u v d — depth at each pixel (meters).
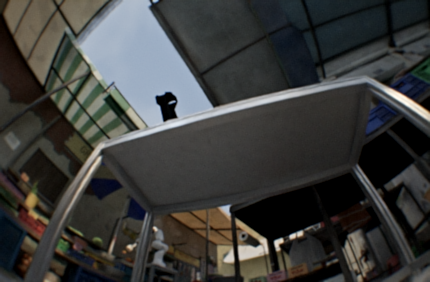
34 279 0.169
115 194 3.146
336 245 0.518
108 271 1.193
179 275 3.768
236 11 2.062
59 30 1.946
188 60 2.152
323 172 0.765
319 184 0.913
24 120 1.956
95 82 2.189
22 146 1.813
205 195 0.826
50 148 2.396
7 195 0.673
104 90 2.085
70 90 2.429
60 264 1.588
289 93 0.545
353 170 0.707
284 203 0.991
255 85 2.528
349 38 2.439
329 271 0.575
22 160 1.746
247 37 2.276
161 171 0.729
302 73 2.704
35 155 2.021
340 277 1.152
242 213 1.024
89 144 3.358
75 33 2.049
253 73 2.456
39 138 2.210
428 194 0.726
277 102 0.530
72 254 0.980
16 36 1.689
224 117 0.554
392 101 0.387
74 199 0.418
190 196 0.828
